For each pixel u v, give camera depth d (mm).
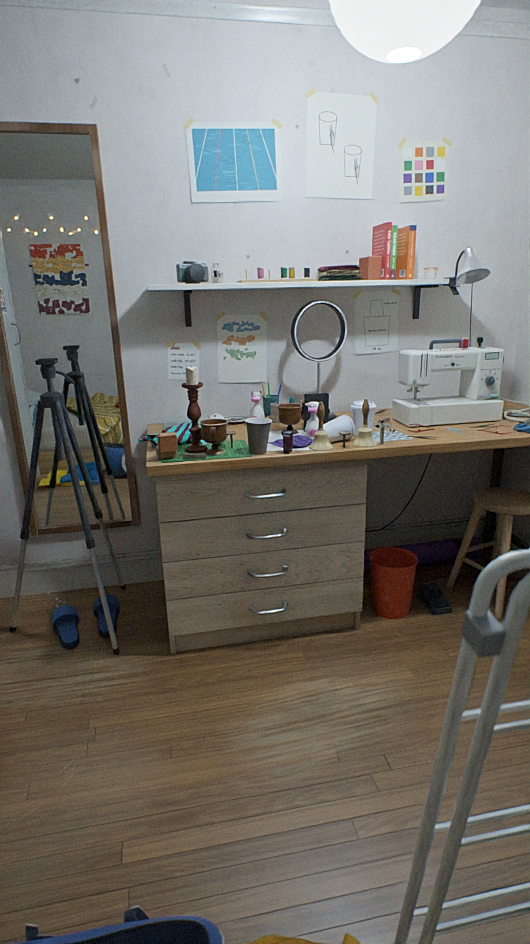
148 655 1991
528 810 684
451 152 2206
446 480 2673
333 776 1469
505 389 2582
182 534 1835
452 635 2062
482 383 2128
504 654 501
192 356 2256
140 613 2260
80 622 2207
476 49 2107
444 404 2093
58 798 1425
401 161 2179
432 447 1872
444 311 2406
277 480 1841
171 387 2280
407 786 1434
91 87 1908
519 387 2528
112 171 1999
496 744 1559
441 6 1211
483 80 2146
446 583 2433
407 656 1949
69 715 1711
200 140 2022
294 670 1891
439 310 2400
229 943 1094
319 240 2213
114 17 1860
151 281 2139
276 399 2254
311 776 1471
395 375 2454
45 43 1846
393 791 1420
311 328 2316
